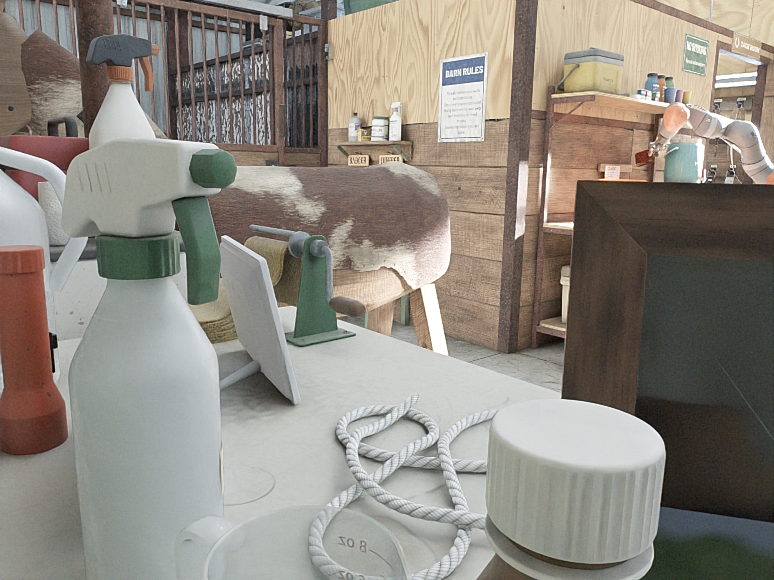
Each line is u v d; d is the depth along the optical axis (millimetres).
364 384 649
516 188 3633
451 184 4028
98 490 430
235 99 6199
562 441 112
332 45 4794
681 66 4691
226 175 269
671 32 4514
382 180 2479
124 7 6882
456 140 3948
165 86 4051
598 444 111
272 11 4438
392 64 4325
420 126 4187
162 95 7272
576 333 230
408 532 387
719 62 6206
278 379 586
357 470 428
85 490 326
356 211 2317
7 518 394
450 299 4152
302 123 4871
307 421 552
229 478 449
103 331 290
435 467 464
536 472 106
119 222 290
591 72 3492
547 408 127
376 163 4580
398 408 551
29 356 474
